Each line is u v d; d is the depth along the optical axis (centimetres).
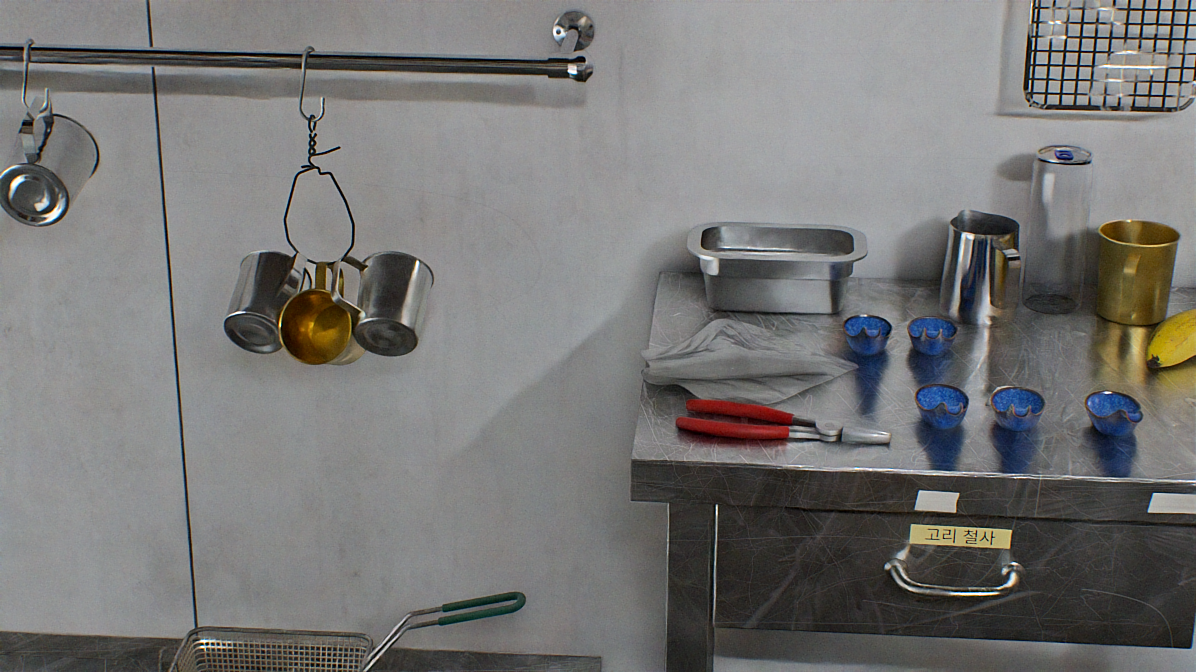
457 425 233.7
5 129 225.0
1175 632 187.0
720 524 186.7
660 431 186.9
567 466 234.5
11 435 238.6
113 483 239.9
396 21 217.2
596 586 239.8
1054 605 187.0
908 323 205.4
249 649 235.1
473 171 222.5
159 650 231.6
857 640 239.7
